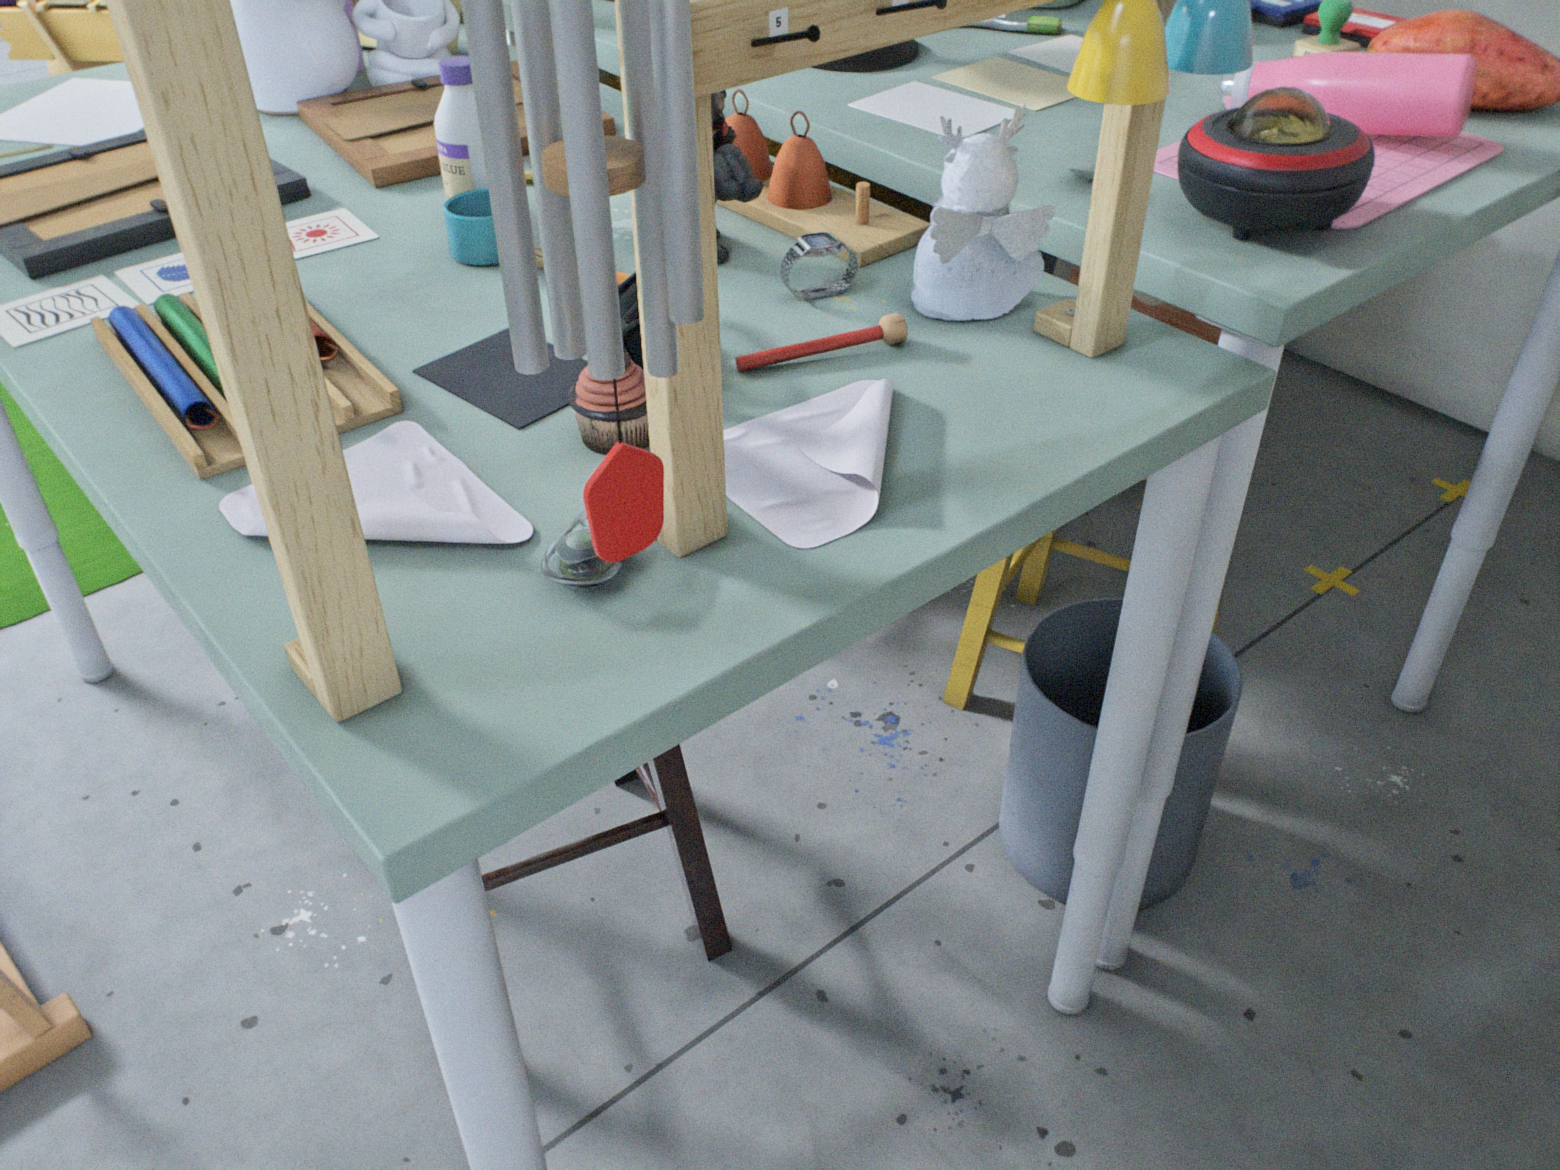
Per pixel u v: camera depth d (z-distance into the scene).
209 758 1.850
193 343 1.007
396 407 0.969
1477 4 2.212
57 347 1.061
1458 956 1.572
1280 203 1.042
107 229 1.195
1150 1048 1.479
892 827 1.739
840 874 1.678
